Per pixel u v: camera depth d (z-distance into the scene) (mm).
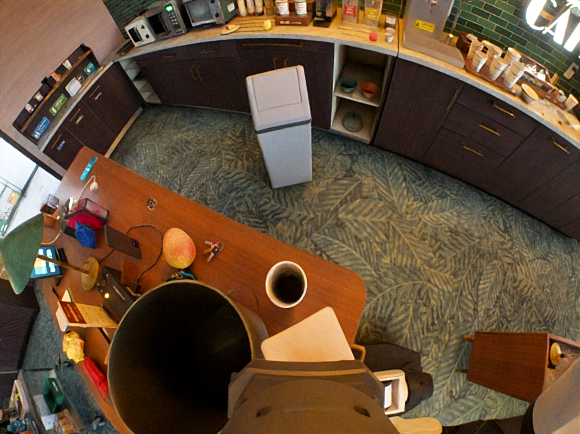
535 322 846
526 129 729
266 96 1035
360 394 64
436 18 770
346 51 1530
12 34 800
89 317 386
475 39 742
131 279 528
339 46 1214
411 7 800
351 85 1415
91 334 497
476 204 1350
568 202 762
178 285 249
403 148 1477
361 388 91
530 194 992
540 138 691
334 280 494
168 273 560
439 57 819
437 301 1139
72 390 1096
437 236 1319
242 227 589
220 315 395
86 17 1528
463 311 1064
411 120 1235
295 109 1063
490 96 766
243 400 82
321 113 1605
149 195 699
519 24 610
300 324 201
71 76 1679
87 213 592
